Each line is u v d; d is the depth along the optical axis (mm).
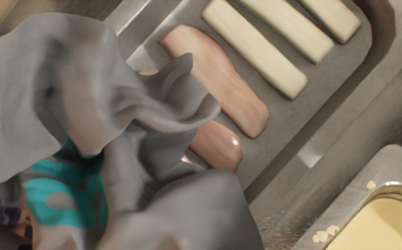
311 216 704
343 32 696
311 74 714
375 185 606
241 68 714
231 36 696
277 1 698
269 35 717
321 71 714
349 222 637
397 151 608
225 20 697
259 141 709
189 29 706
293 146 694
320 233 603
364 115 712
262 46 695
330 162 708
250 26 697
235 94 702
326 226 604
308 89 712
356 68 712
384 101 712
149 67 715
